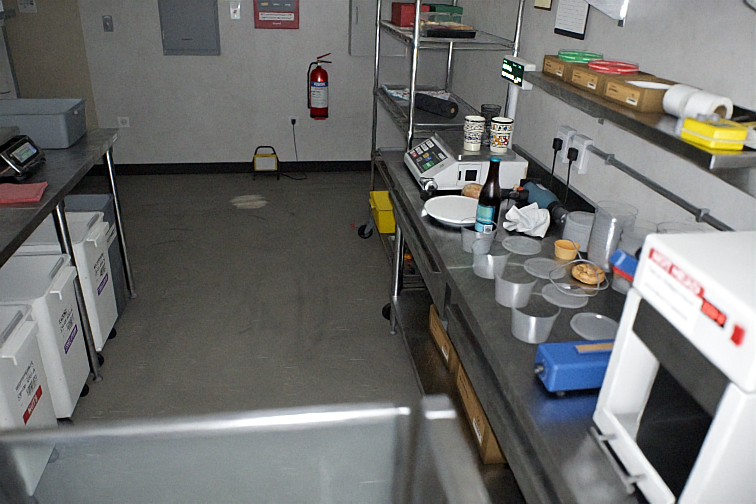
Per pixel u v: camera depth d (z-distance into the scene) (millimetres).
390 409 614
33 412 1743
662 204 1537
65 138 2311
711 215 1345
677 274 799
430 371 2191
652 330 864
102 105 4410
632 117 1242
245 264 3373
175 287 3104
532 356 1239
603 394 1005
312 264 3405
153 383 2390
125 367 2475
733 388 701
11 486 580
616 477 942
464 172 2091
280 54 4447
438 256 1683
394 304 2620
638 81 1415
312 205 4241
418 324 2479
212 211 4070
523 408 1098
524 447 1082
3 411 1567
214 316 2865
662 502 827
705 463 753
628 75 1450
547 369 1115
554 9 2099
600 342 1166
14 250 1573
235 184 4583
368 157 4947
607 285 1530
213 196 4331
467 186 2051
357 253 3559
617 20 1705
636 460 891
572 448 999
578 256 1693
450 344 2157
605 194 1816
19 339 1620
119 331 2714
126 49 4254
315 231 3829
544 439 1017
